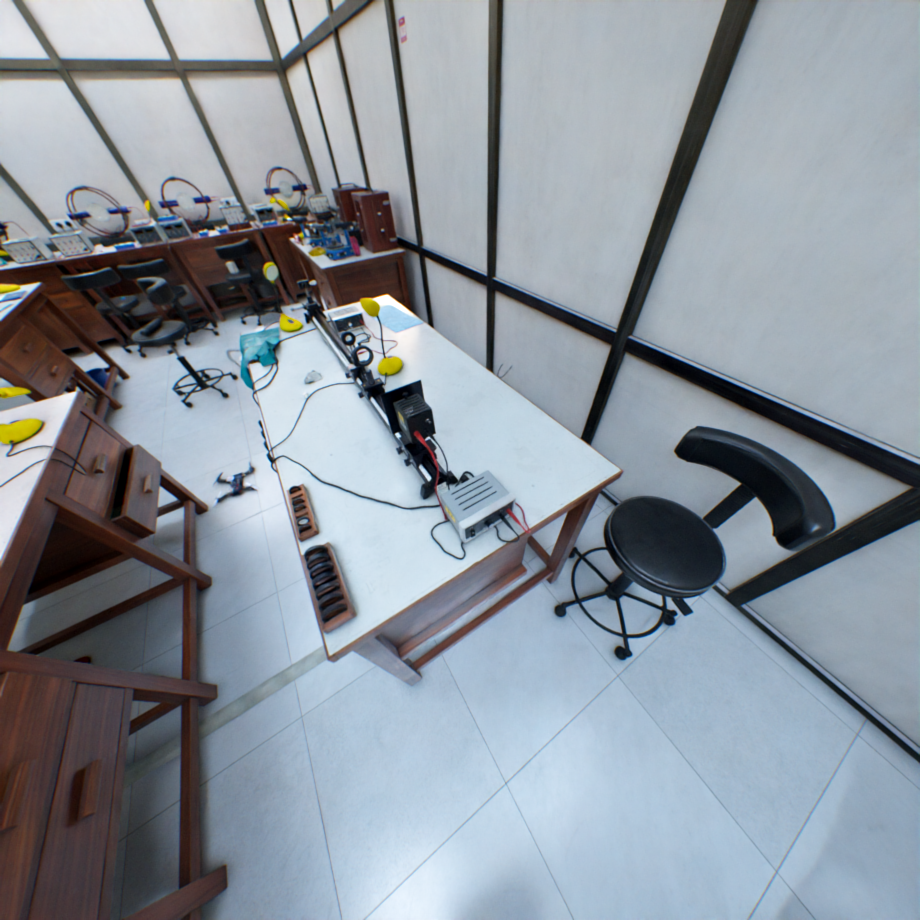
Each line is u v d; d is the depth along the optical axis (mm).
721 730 1155
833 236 766
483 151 1572
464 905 922
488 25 1247
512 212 1582
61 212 3229
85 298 3299
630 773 1091
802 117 730
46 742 722
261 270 4373
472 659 1347
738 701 1209
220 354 3409
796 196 788
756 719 1171
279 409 1184
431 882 953
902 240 689
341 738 1191
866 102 656
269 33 3216
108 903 701
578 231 1324
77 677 853
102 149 3131
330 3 2128
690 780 1072
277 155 3784
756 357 995
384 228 2544
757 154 813
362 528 810
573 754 1130
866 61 637
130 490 1321
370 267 2622
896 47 606
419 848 1000
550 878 948
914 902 889
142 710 1281
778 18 701
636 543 1014
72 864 677
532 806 1049
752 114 791
